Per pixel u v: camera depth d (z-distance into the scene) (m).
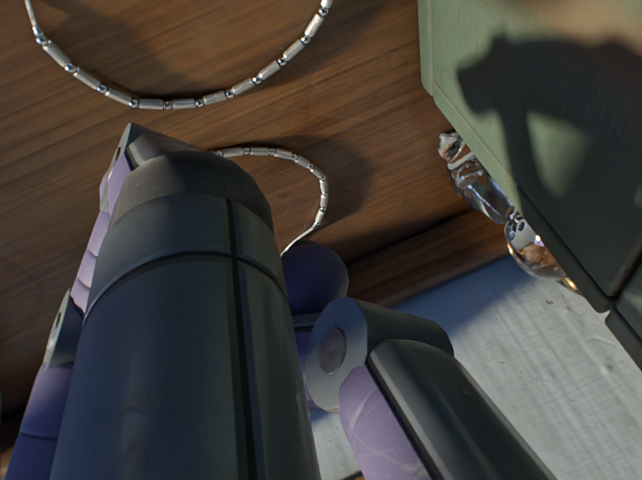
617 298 0.143
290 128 0.210
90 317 0.052
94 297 0.054
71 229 0.211
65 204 0.200
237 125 0.199
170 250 0.053
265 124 0.204
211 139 0.200
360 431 0.080
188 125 0.191
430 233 0.306
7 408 0.300
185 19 0.160
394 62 0.203
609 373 0.258
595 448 0.242
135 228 0.057
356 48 0.191
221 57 0.175
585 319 0.274
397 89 0.214
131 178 0.066
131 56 0.163
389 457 0.073
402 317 0.097
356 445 0.081
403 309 0.299
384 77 0.207
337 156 0.233
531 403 0.258
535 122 0.139
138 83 0.171
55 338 0.104
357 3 0.177
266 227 0.066
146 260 0.053
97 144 0.184
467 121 0.186
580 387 0.257
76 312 0.105
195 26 0.163
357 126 0.223
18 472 0.097
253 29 0.171
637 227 0.115
